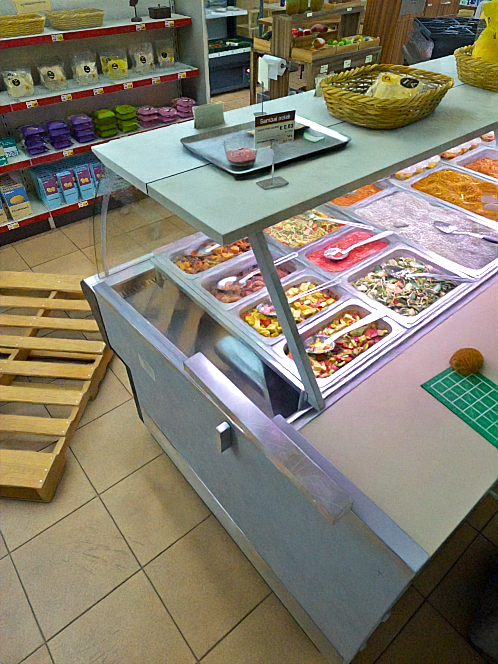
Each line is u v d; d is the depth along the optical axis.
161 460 1.694
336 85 1.056
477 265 1.387
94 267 2.634
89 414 1.850
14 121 2.766
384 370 0.943
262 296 1.255
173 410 1.273
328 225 1.571
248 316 1.205
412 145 0.901
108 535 1.487
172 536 1.485
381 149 0.884
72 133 2.966
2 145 2.612
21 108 2.504
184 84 3.300
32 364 1.906
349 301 1.240
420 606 1.338
